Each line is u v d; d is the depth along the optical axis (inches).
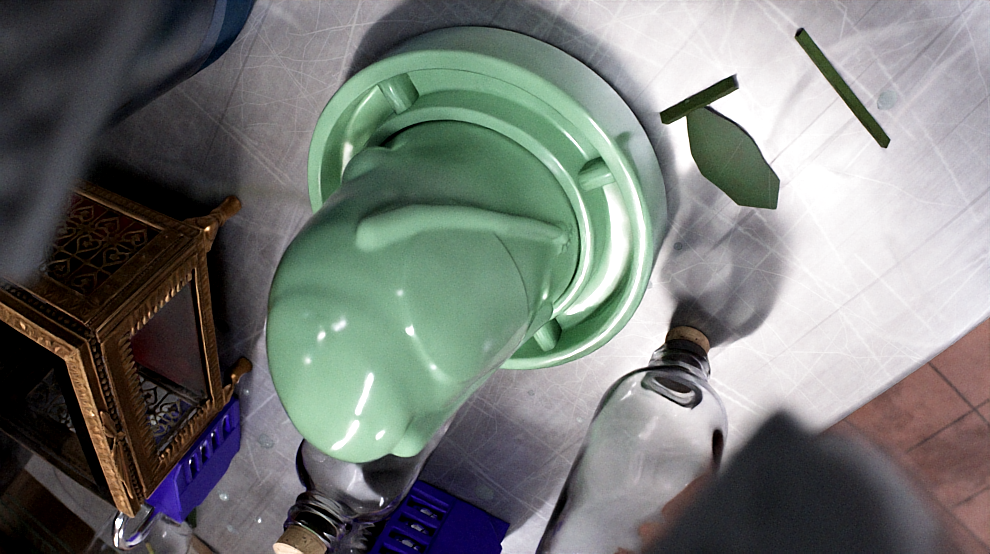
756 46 7.63
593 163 8.52
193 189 12.10
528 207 8.07
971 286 8.04
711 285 9.51
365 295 6.76
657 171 8.71
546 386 11.57
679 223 9.20
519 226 7.68
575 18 8.24
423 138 8.30
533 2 8.31
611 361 10.82
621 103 8.46
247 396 14.87
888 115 7.43
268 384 14.33
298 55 9.87
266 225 11.90
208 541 20.16
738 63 7.82
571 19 8.26
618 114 8.30
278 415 14.81
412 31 9.07
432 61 8.20
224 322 13.75
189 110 11.16
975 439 47.98
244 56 10.20
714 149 8.35
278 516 17.38
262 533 18.31
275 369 7.07
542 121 8.53
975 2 6.35
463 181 7.72
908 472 51.97
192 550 21.15
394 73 8.46
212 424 14.29
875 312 8.78
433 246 7.05
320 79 9.96
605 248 9.24
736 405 10.42
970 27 6.52
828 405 9.82
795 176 8.27
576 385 11.33
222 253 12.70
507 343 7.78
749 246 9.00
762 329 9.57
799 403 9.99
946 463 50.13
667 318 10.05
